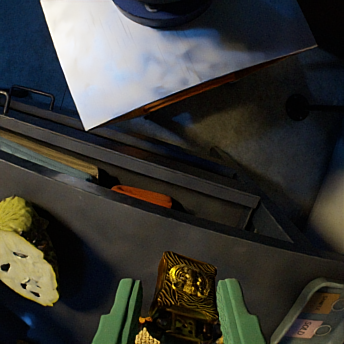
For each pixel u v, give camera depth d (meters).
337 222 1.060
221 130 1.256
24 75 1.220
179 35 0.423
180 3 0.370
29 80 1.225
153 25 0.408
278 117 1.239
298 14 0.407
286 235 0.360
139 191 0.532
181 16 0.375
